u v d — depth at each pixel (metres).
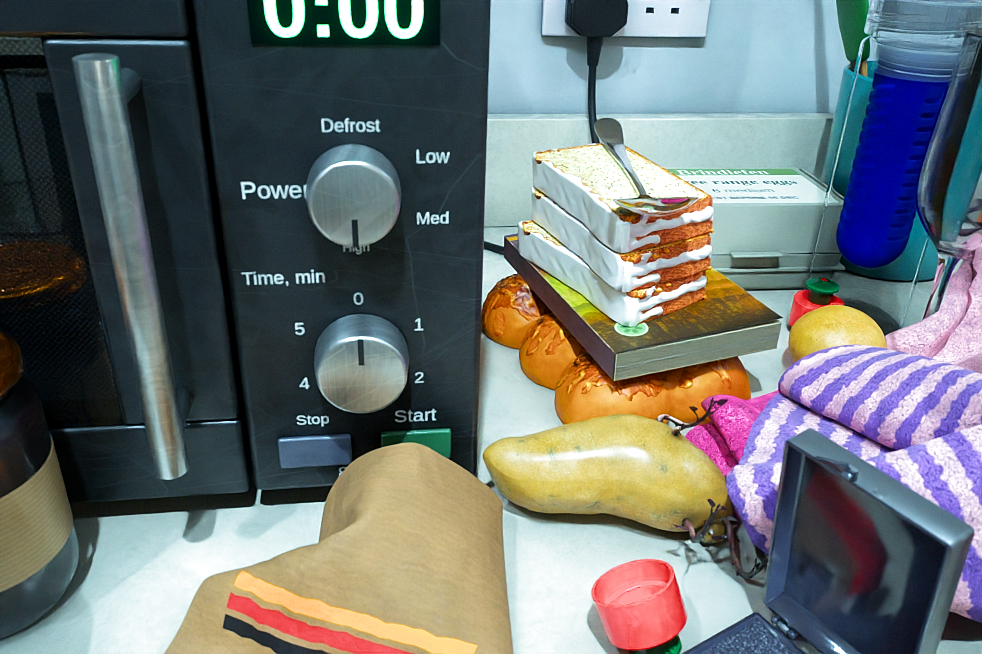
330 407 0.389
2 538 0.315
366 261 0.357
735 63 0.750
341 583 0.324
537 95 0.739
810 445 0.299
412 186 0.344
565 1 0.696
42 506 0.329
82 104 0.275
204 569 0.380
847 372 0.416
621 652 0.346
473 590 0.340
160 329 0.318
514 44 0.715
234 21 0.305
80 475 0.387
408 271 0.362
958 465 0.320
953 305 0.527
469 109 0.332
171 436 0.338
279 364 0.374
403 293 0.366
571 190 0.495
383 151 0.335
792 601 0.349
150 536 0.398
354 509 0.342
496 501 0.390
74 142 0.317
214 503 0.420
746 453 0.399
